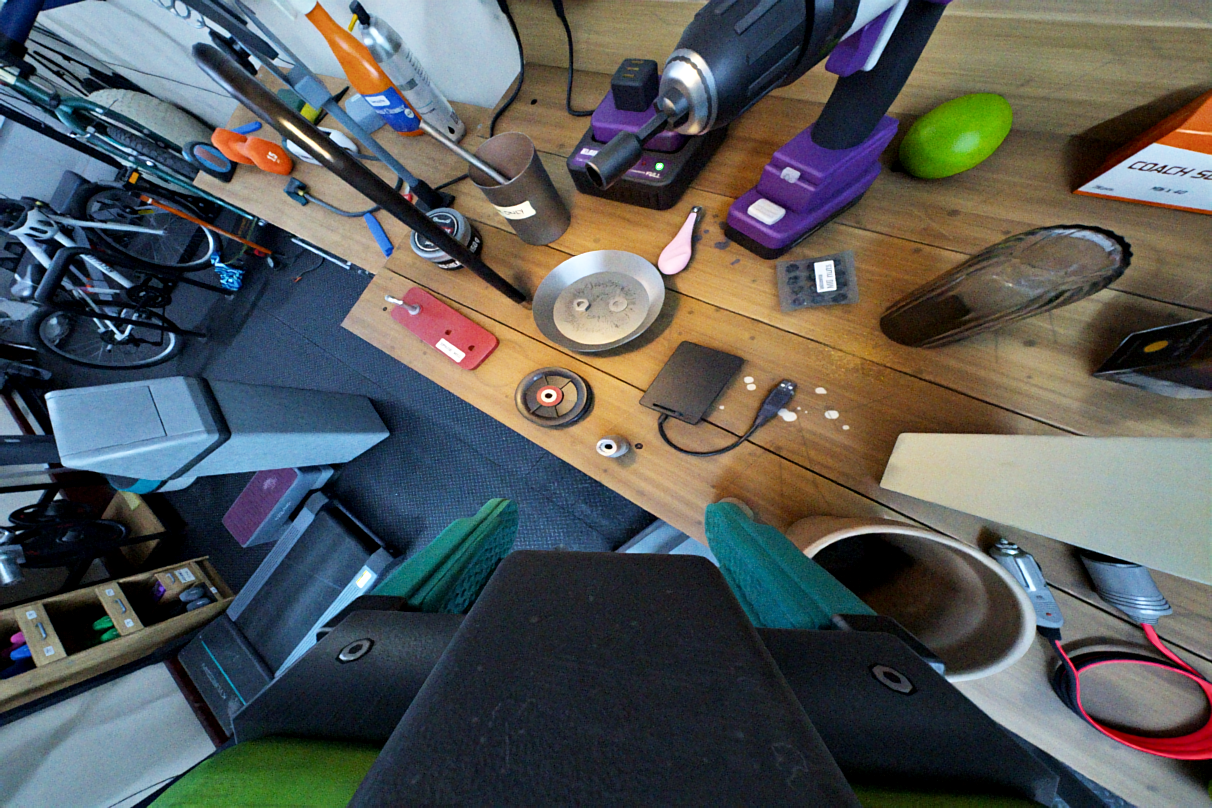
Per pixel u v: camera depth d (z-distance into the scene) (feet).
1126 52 0.665
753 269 1.015
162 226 8.211
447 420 4.926
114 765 4.403
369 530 4.799
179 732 4.923
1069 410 0.769
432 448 4.965
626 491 1.074
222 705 4.799
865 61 0.544
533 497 4.370
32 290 5.270
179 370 7.356
